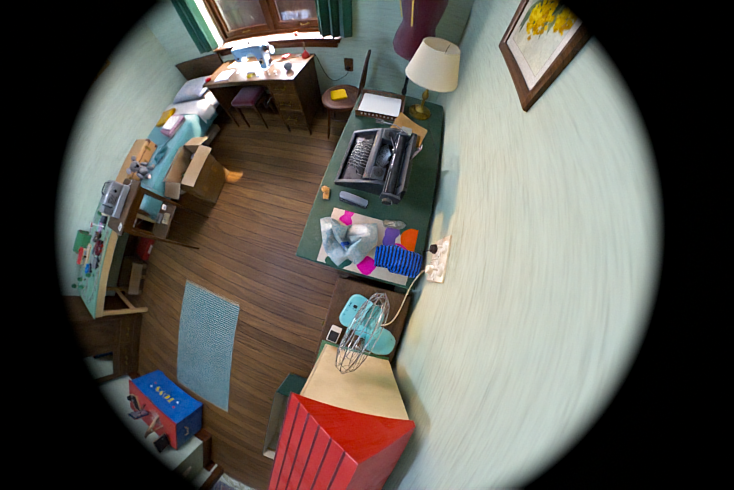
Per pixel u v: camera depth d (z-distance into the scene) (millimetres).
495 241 380
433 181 953
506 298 290
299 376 1342
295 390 1131
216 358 1364
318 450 242
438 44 671
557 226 209
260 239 1657
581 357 109
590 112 139
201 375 1302
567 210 192
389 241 878
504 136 399
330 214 912
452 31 871
